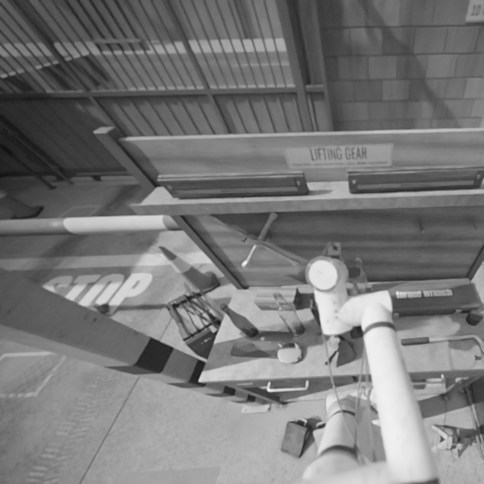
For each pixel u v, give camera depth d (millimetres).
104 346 640
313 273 448
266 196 640
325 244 903
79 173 3265
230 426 1489
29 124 2794
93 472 1353
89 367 1729
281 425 1490
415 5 2283
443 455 1388
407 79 2755
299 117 2848
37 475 1347
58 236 2651
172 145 587
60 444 1438
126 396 1604
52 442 1445
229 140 583
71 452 1413
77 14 2121
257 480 1325
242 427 1485
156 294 2136
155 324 1946
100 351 630
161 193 654
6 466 1374
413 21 2370
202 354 1317
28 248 2532
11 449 1425
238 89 2590
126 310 2033
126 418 1522
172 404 1571
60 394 1616
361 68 2652
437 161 650
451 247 948
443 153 632
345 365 891
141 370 766
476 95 2909
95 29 2189
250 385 966
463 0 2270
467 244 937
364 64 2625
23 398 1602
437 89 2846
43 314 523
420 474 282
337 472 310
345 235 868
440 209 788
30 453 1411
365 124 3123
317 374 872
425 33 2444
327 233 856
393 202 618
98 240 2603
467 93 2889
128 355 702
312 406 1556
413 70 2686
